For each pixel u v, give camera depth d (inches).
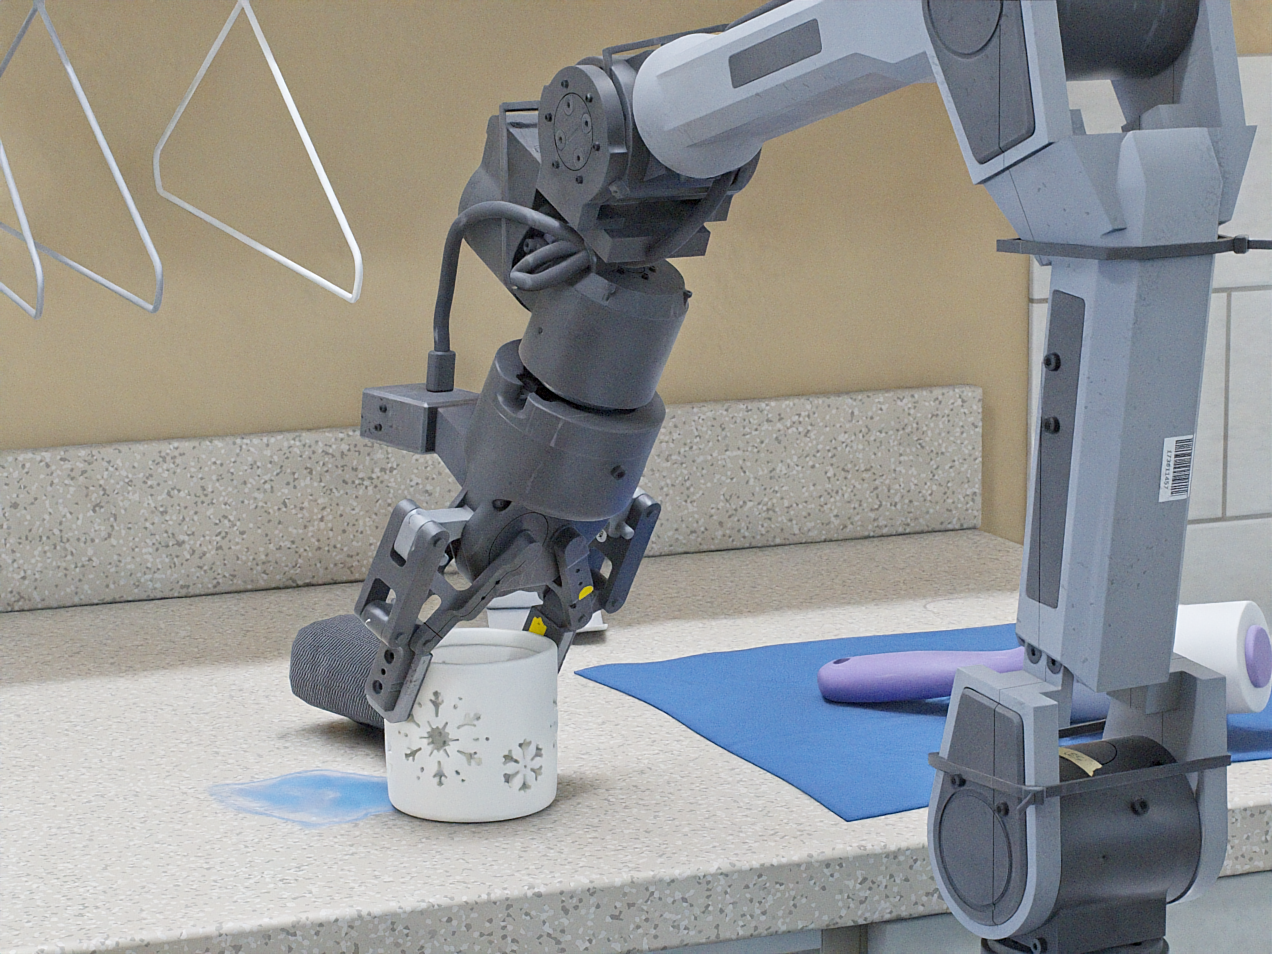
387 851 54.91
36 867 54.16
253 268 74.85
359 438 75.64
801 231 79.73
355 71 74.99
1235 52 43.04
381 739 62.15
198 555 74.67
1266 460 85.28
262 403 75.44
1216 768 44.50
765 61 47.90
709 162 50.73
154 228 73.86
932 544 80.12
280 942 51.42
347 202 75.42
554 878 53.34
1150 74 43.67
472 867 53.98
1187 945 58.20
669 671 67.08
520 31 76.29
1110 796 43.96
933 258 81.16
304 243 75.20
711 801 57.76
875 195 80.31
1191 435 42.93
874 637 70.00
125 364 74.11
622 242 52.35
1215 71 42.85
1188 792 44.53
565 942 53.23
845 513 80.55
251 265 74.82
